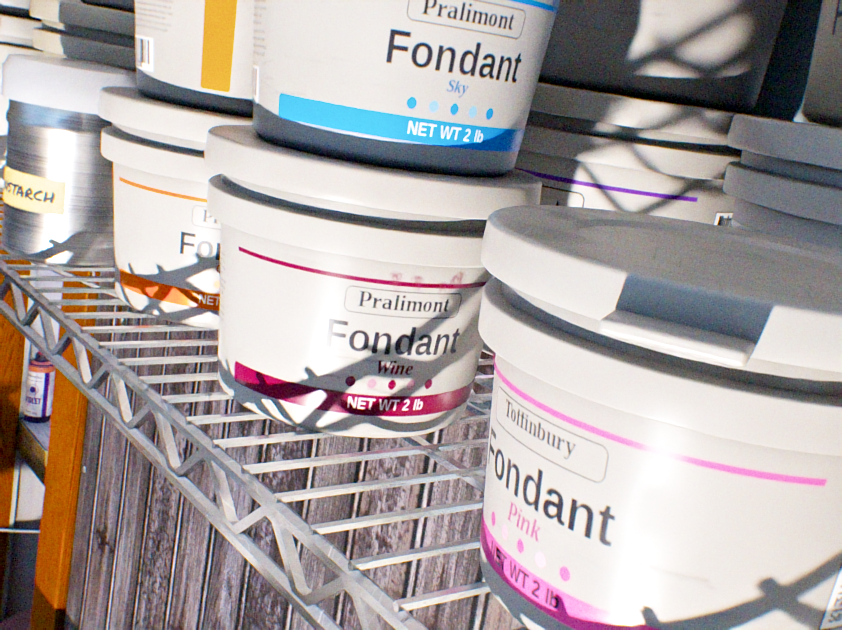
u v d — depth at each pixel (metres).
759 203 0.415
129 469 1.448
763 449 0.249
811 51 0.610
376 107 0.382
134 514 1.434
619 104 0.503
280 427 1.109
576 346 0.257
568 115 0.511
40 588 1.706
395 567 0.940
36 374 2.392
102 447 1.526
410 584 0.922
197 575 1.271
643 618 0.268
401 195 0.378
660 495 0.258
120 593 1.474
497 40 0.386
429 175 0.388
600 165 0.519
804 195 0.395
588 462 0.266
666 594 0.264
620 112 0.504
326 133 0.389
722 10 0.512
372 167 0.383
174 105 0.509
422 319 0.406
